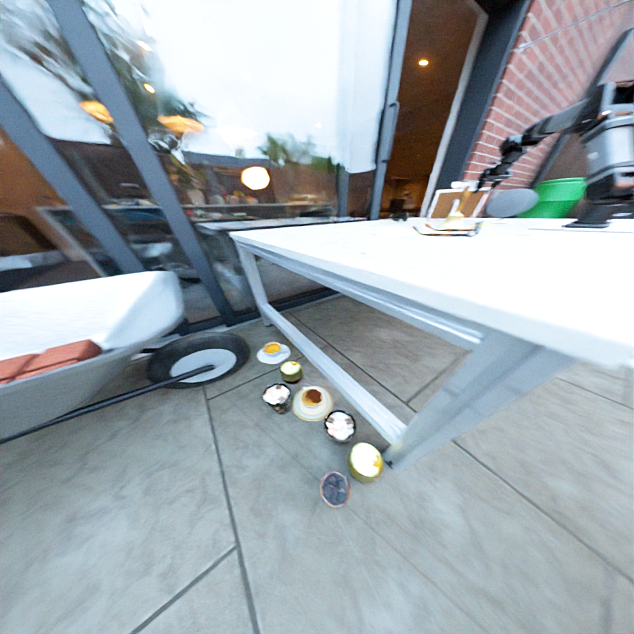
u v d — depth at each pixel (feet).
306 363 2.891
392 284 0.718
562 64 4.863
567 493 1.511
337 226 2.969
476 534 1.336
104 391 2.549
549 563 1.218
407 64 6.561
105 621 1.094
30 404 0.988
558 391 2.321
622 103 1.605
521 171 6.970
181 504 1.526
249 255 2.809
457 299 0.550
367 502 1.500
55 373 0.842
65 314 1.985
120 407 2.326
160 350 1.984
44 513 1.507
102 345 2.037
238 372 2.774
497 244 1.219
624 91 1.587
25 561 1.297
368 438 1.918
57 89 5.827
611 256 0.871
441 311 0.640
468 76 4.419
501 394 0.600
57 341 1.974
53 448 1.934
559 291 0.550
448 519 1.404
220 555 1.292
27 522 1.465
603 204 1.648
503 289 0.576
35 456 1.874
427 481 1.602
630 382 2.408
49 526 1.442
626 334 0.365
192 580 1.210
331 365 2.042
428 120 9.242
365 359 2.928
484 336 0.598
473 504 1.470
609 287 0.564
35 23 3.856
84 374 0.998
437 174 5.702
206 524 1.422
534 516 1.403
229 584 1.190
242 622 1.078
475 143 4.796
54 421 1.341
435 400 0.851
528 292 0.551
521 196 6.147
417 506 1.471
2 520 1.480
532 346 0.511
